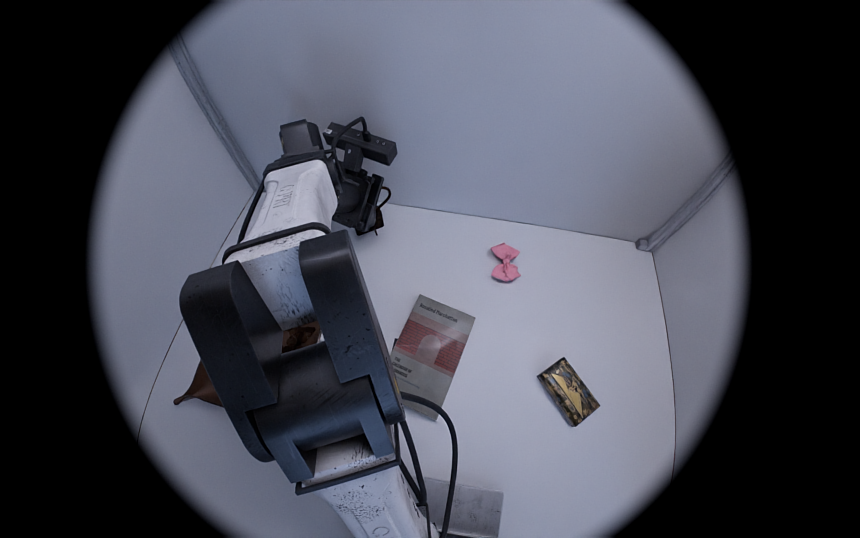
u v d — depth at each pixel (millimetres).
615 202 519
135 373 424
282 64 412
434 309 511
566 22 298
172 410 446
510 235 612
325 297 142
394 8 324
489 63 363
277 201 216
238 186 631
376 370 152
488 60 359
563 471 403
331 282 141
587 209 552
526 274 567
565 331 510
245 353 138
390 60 384
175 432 428
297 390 153
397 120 469
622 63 318
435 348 478
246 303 146
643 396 449
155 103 388
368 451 171
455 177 553
